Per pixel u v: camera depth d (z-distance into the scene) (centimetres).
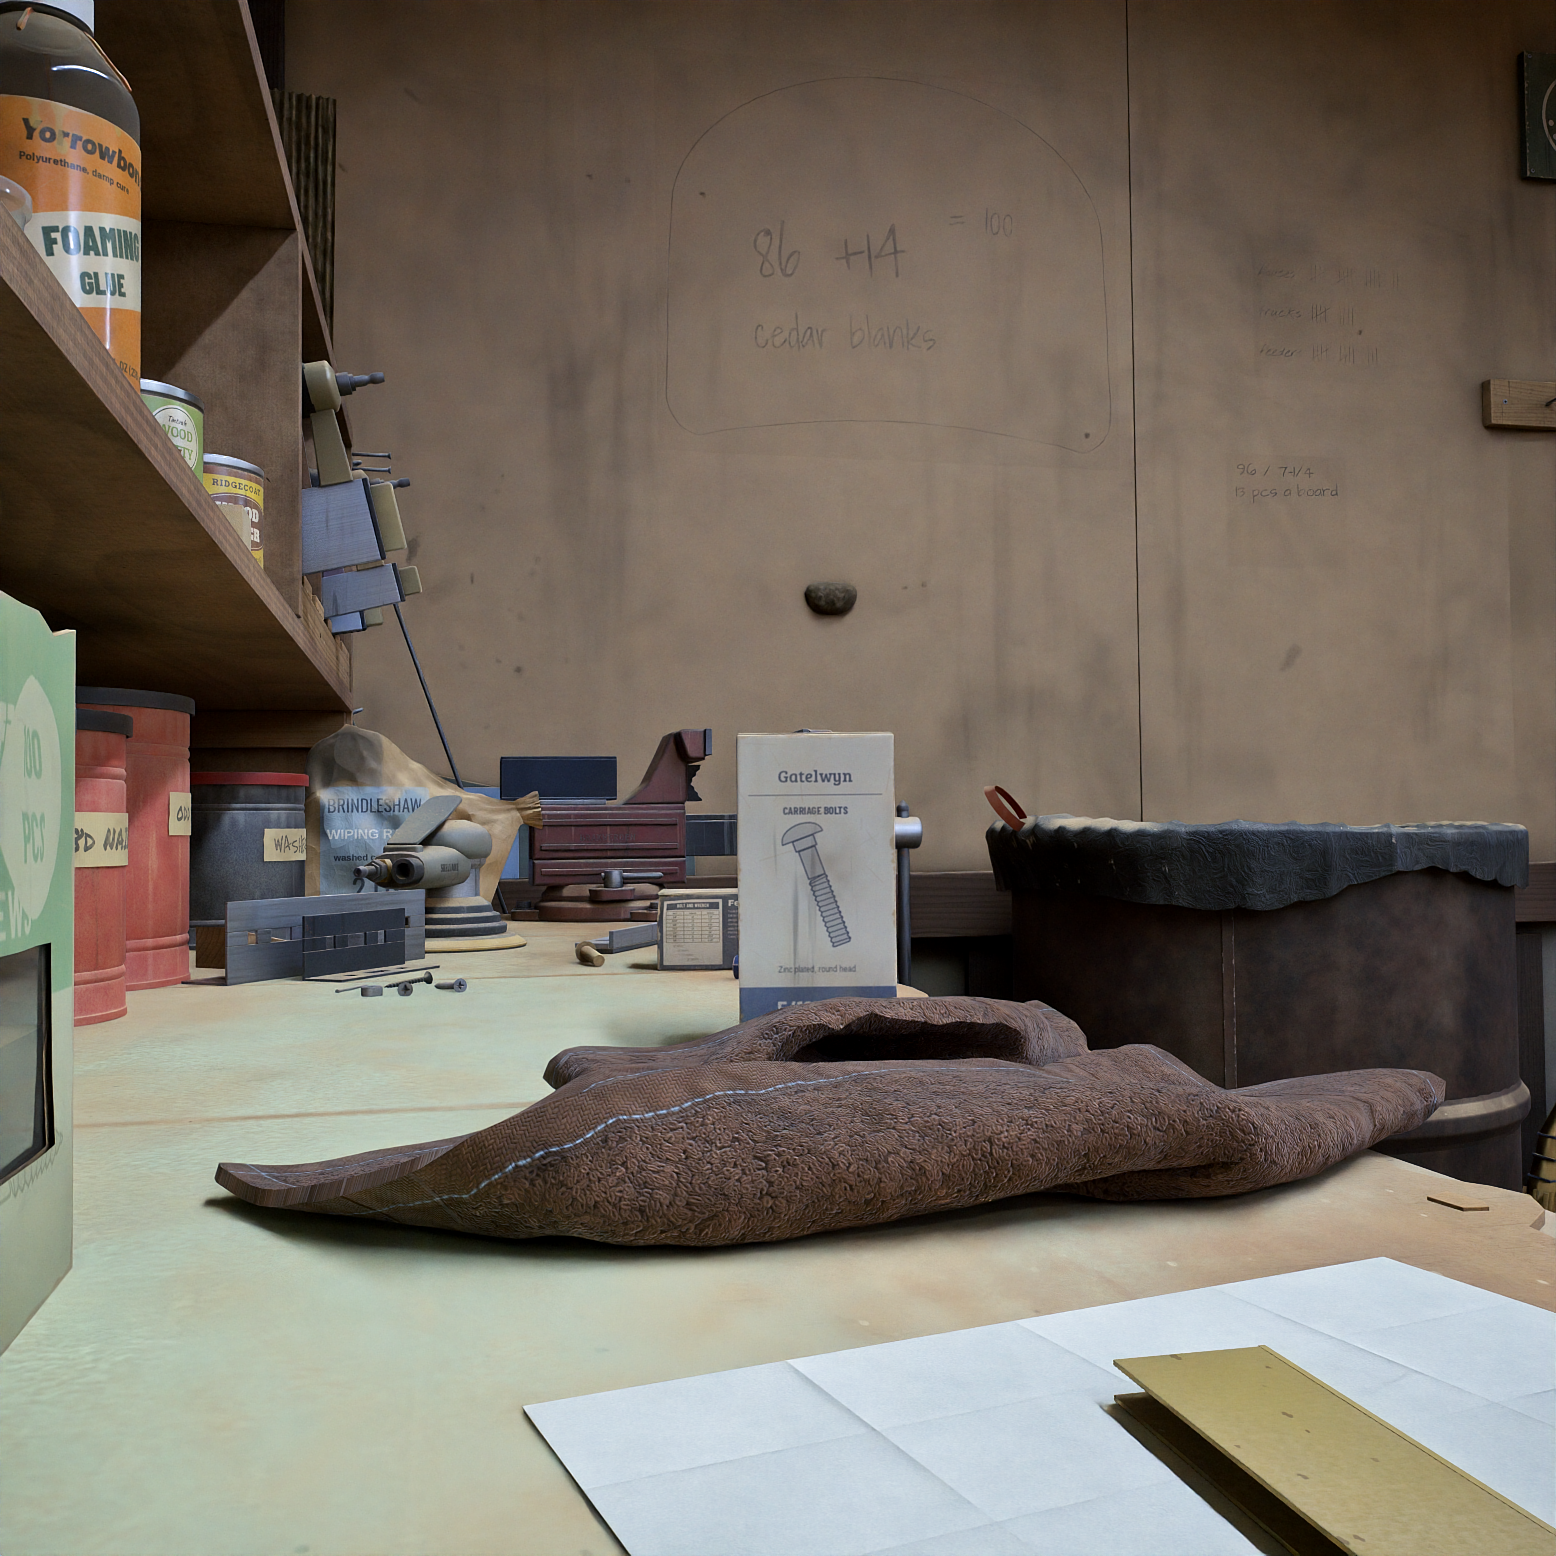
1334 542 221.9
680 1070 32.6
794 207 205.7
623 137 200.9
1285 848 148.8
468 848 113.6
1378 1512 17.3
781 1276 29.3
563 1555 18.0
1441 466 226.3
